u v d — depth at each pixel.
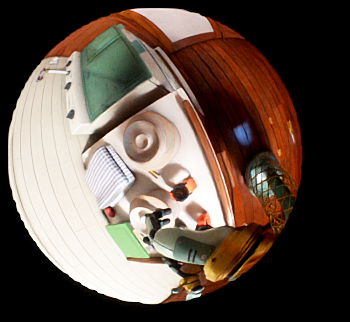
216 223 0.349
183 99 0.350
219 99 1.049
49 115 0.451
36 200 0.292
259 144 0.936
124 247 0.432
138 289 0.394
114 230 0.433
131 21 0.495
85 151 0.596
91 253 0.383
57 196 0.392
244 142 1.006
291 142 0.697
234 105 0.996
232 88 0.970
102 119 0.521
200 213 0.369
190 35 0.842
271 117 0.823
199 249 0.092
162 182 0.408
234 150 1.058
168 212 0.199
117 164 0.432
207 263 0.072
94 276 0.297
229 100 1.009
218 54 0.936
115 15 0.319
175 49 1.072
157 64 0.578
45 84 0.421
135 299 0.282
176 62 1.148
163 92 0.515
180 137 0.366
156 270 0.596
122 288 0.337
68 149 0.515
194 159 0.360
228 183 0.410
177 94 0.354
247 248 0.054
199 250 0.091
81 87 0.515
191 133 0.355
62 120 0.520
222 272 0.052
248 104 0.929
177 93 0.354
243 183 1.044
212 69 1.012
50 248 0.222
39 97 0.389
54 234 0.293
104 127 0.610
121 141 0.452
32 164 0.327
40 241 0.196
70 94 0.490
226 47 0.855
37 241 0.167
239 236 0.067
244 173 1.021
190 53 1.062
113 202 0.470
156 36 0.801
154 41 0.862
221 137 1.097
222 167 0.415
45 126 0.423
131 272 0.466
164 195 0.376
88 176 0.463
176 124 0.368
